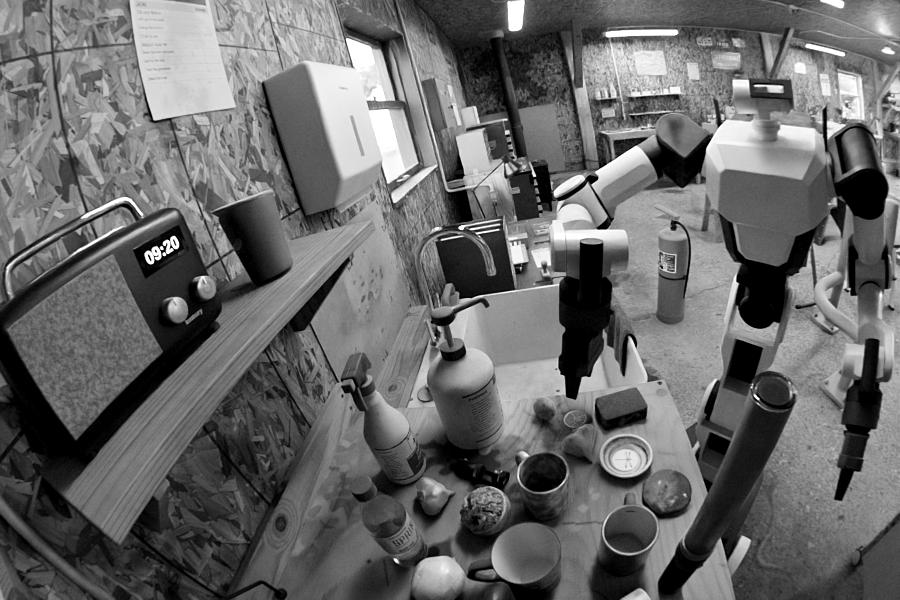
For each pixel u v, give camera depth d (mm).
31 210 219
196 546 376
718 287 2369
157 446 208
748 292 685
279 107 686
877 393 315
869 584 334
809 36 2875
